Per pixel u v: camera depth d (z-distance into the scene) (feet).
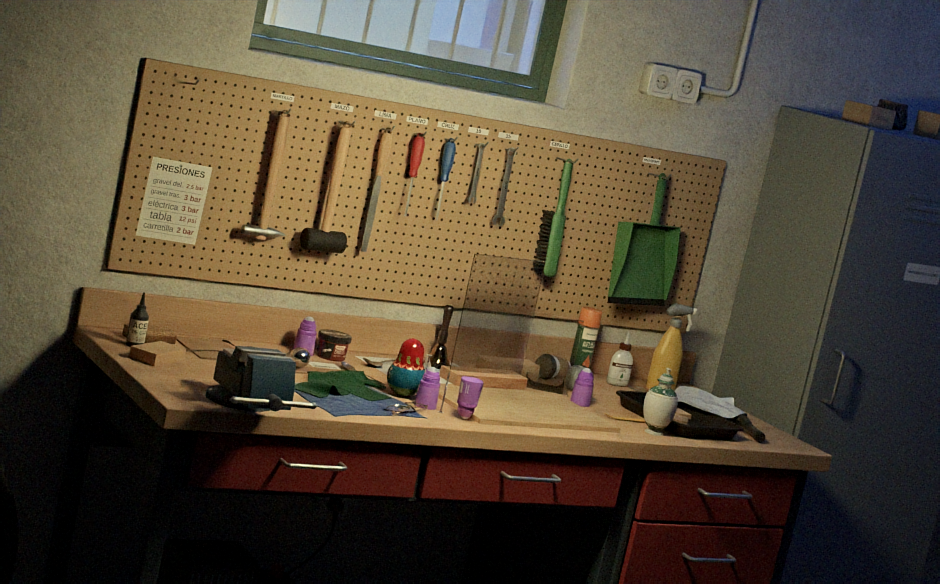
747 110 16.311
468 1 15.065
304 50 14.429
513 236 15.366
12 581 13.981
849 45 16.698
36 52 13.065
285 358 12.176
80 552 14.199
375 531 15.485
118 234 13.650
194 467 12.131
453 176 14.937
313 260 14.501
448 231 15.043
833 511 16.241
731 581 14.747
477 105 14.944
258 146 14.027
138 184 13.629
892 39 16.930
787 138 16.336
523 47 15.430
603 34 15.369
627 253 15.735
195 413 11.992
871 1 16.696
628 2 15.412
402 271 14.924
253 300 14.390
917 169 15.720
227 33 13.734
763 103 16.379
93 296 13.648
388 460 12.861
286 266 14.398
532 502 13.571
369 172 14.551
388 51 14.777
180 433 12.120
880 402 16.192
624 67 15.555
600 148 15.576
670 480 14.171
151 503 12.196
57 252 13.509
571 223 15.621
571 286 15.783
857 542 16.484
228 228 14.074
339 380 13.600
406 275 14.952
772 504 14.758
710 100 16.084
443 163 14.707
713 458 14.278
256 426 12.237
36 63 13.084
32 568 14.035
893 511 16.612
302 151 14.219
